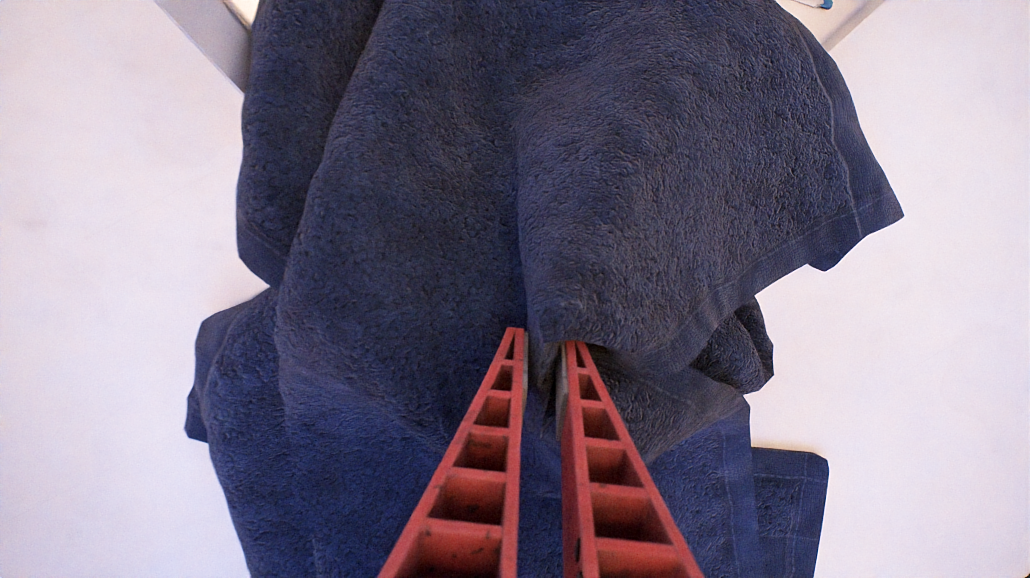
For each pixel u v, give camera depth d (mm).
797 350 274
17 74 253
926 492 280
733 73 213
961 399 279
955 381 278
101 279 259
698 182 204
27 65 253
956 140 272
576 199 186
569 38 231
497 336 210
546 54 231
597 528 131
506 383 167
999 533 283
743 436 252
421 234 208
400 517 243
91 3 253
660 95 201
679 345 193
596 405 153
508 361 167
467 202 218
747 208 219
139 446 263
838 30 264
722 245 214
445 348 205
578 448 138
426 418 205
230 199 259
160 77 256
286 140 205
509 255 216
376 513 242
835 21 266
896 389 277
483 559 117
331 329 201
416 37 214
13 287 257
